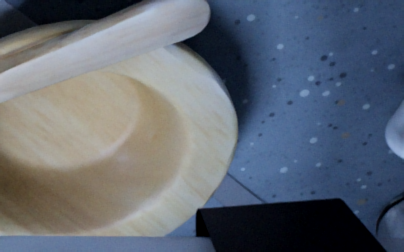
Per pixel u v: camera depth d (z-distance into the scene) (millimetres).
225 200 423
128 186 379
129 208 378
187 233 435
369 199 436
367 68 384
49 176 386
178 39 313
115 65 325
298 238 56
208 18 309
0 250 61
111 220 379
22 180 381
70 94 364
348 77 386
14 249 61
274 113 394
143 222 379
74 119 373
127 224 379
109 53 313
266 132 400
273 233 57
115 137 382
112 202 381
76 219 381
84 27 311
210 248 59
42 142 378
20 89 319
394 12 367
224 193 420
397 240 59
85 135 379
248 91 384
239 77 379
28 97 362
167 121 359
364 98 394
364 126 405
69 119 372
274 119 396
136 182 378
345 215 59
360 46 376
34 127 372
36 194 382
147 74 330
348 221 58
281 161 412
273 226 58
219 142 355
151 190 373
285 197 428
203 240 61
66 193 384
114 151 384
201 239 61
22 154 381
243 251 55
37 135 375
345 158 416
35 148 380
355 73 385
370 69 385
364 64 382
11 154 380
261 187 422
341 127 404
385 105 399
